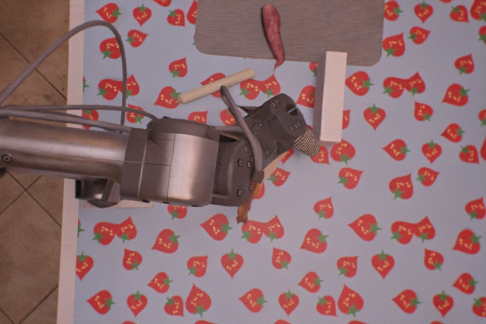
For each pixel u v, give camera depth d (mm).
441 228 877
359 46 921
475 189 887
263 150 496
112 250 872
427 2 935
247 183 442
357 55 918
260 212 881
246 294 861
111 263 869
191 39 926
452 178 889
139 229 877
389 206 883
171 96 911
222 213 881
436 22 930
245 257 870
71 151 364
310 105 908
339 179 889
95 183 723
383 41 925
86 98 910
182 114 906
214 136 378
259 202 883
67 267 871
